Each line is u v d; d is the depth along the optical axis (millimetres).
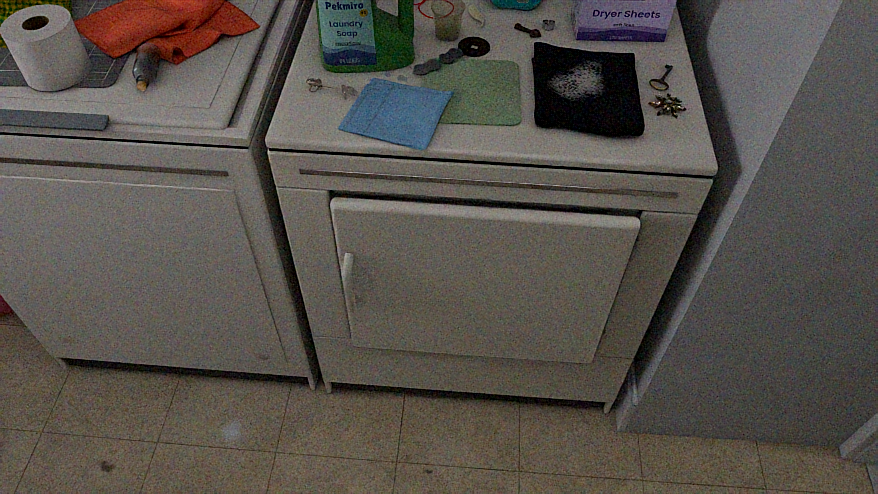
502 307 1396
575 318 1407
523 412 1816
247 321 1563
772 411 1644
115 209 1292
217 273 1427
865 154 1015
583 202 1186
